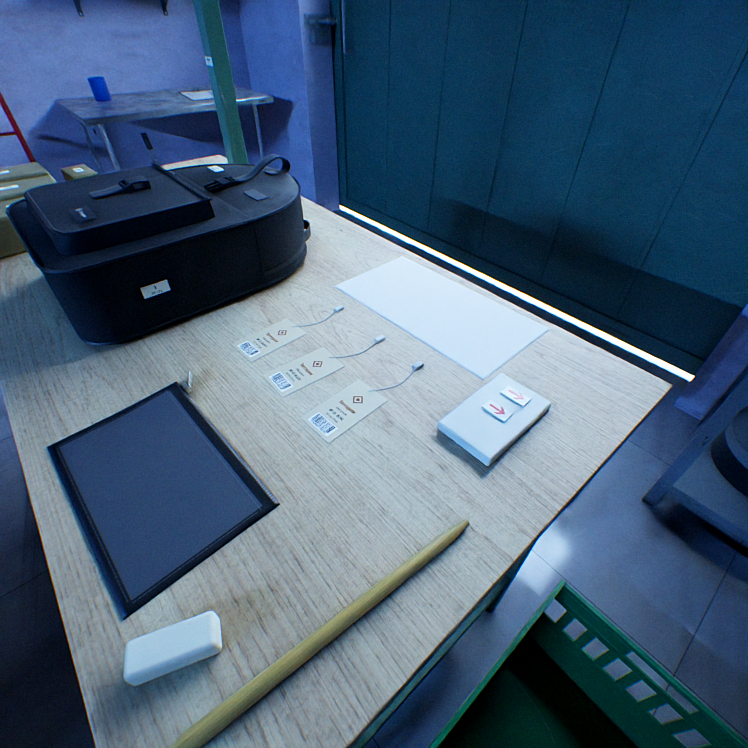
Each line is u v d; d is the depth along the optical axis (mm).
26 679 927
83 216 511
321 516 372
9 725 868
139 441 431
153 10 2311
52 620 1014
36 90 2175
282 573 335
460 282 682
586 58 1492
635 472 1350
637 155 1502
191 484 394
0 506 1238
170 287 550
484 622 1021
